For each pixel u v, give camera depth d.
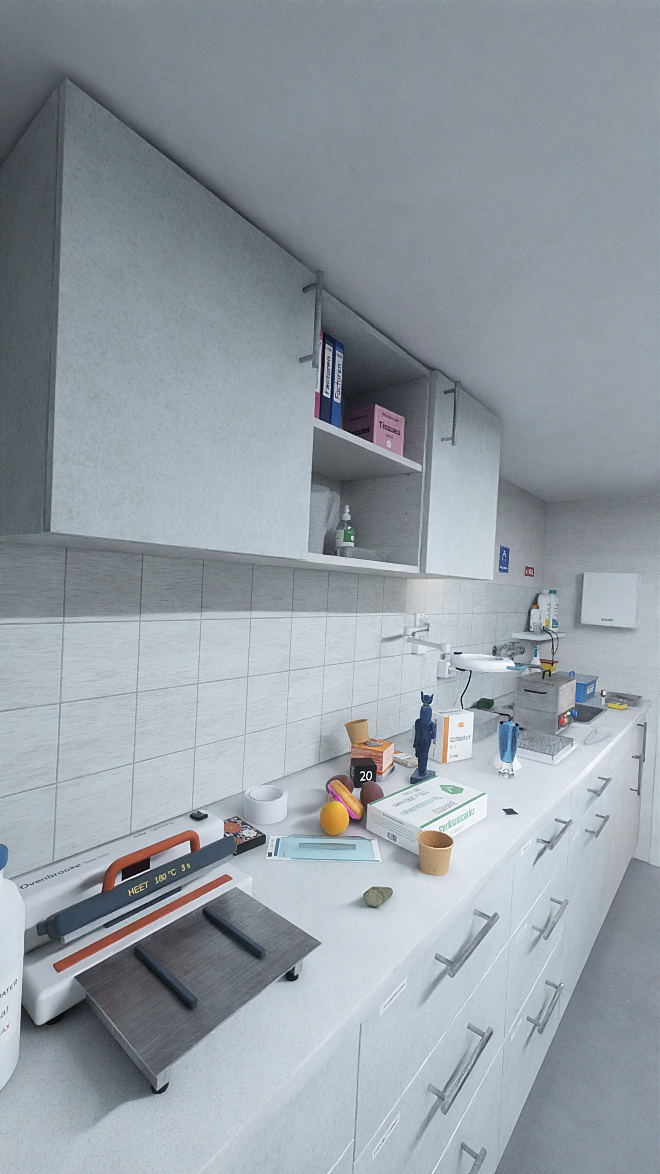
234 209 0.804
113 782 1.009
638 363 1.252
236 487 0.813
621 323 1.076
